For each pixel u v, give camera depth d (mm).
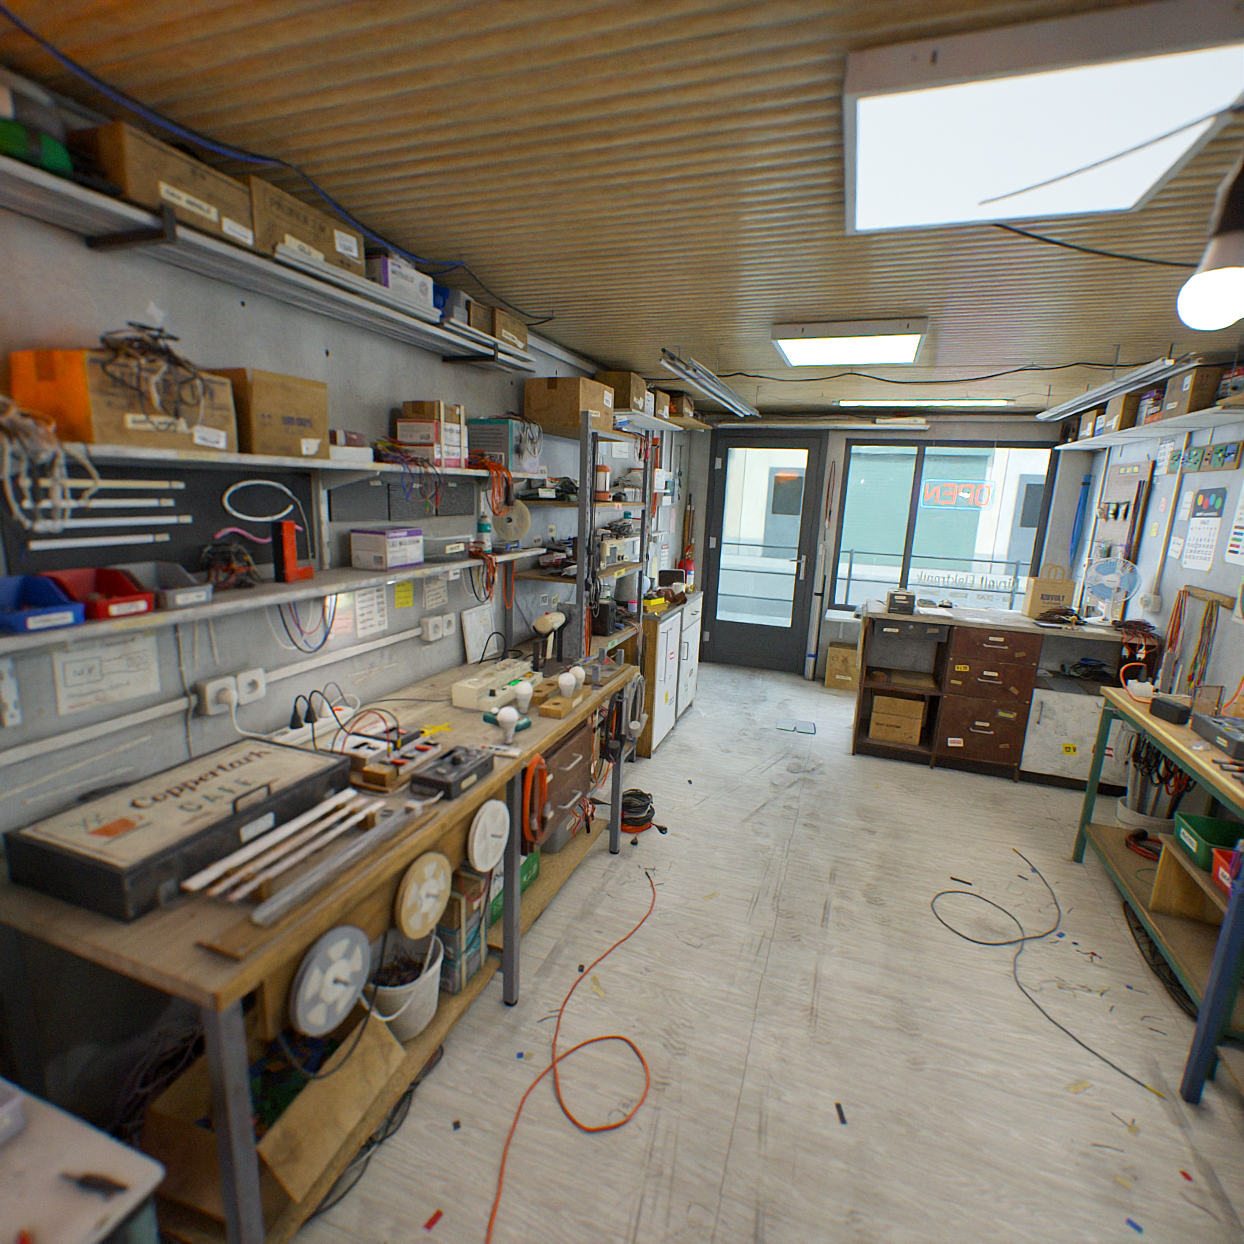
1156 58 917
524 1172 1571
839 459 5516
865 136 1150
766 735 4450
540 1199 1513
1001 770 3918
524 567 3185
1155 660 3516
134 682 1479
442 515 2492
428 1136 1647
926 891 2760
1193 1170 1641
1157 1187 1597
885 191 1354
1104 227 1626
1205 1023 1776
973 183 1305
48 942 1371
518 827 1954
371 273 1812
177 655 1570
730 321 2674
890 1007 2125
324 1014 1173
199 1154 1250
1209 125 1076
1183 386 3016
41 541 1273
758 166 1390
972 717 3863
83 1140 843
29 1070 1301
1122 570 3997
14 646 1060
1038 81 981
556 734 2035
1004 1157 1654
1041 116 1069
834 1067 1894
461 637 2727
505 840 1770
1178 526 3480
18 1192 780
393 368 2166
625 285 2252
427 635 2446
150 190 1203
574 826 2768
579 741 2254
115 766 1461
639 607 3762
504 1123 1689
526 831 1820
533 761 1797
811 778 3808
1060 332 2640
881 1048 1966
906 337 2584
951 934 2493
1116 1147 1692
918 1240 1461
